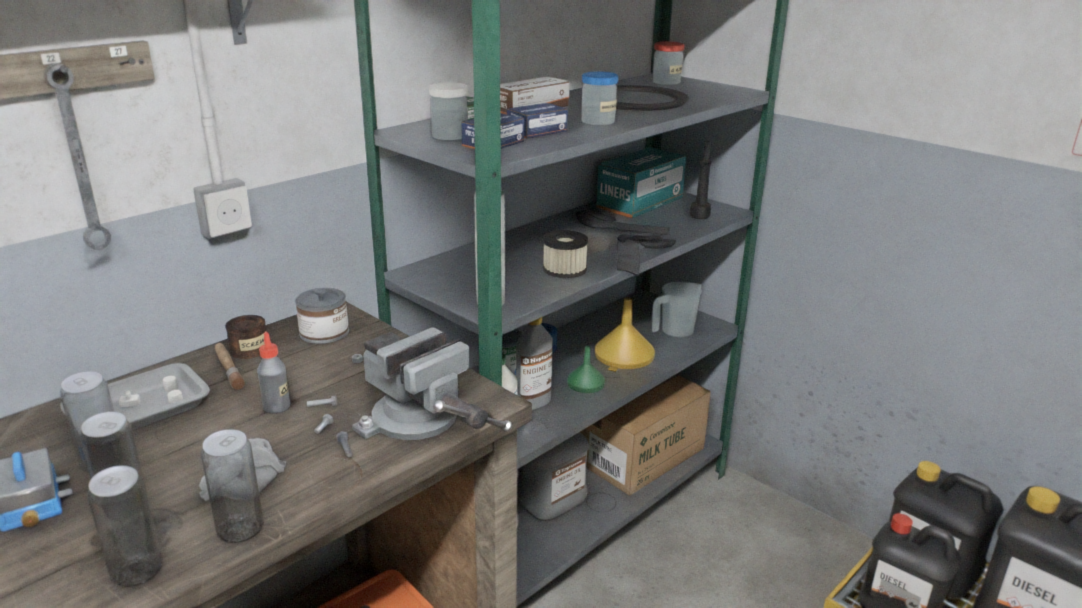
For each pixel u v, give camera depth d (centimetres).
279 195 171.9
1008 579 194.9
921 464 216.7
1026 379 205.9
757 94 220.8
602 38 227.3
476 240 175.4
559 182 233.4
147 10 142.6
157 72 147.0
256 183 167.3
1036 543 187.9
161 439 140.7
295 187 173.9
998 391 211.7
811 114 224.5
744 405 270.9
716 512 262.1
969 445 221.4
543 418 208.5
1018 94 188.3
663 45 226.3
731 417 268.4
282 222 174.4
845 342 238.1
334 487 129.7
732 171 247.3
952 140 201.2
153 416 143.9
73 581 111.4
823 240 233.3
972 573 211.8
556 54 216.6
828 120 221.6
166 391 153.5
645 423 244.2
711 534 252.9
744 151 242.4
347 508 127.0
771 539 251.3
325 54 169.2
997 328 207.1
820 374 247.1
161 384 155.5
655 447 249.4
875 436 240.5
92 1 136.2
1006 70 188.5
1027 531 190.1
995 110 192.6
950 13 193.1
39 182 139.0
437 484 176.8
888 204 217.1
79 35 136.4
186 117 153.1
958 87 196.7
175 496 127.4
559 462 230.3
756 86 233.4
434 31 186.7
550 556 225.3
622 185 231.2
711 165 251.9
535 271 198.7
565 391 220.0
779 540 250.9
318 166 176.3
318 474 132.6
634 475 246.5
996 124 193.3
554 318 251.4
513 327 176.5
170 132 151.9
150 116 148.5
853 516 254.2
